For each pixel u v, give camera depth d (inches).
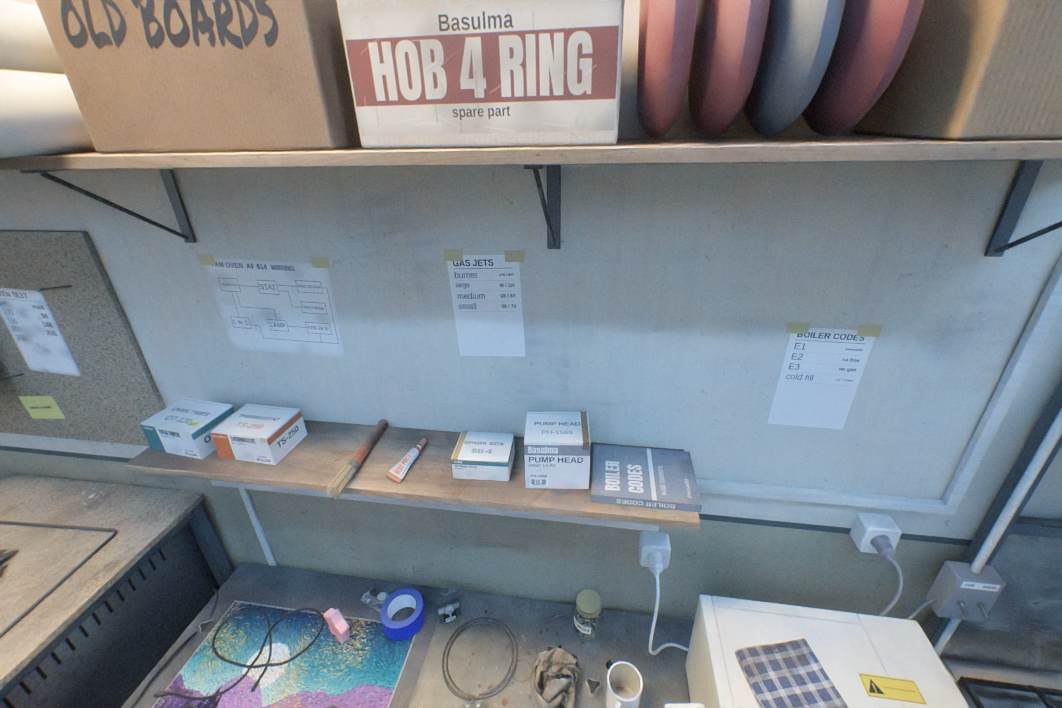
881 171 28.27
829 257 30.89
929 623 42.61
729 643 35.53
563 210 32.20
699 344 35.02
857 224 29.76
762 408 36.58
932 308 31.32
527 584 50.25
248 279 38.49
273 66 21.70
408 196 33.44
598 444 40.02
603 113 20.94
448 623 48.26
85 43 22.53
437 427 42.50
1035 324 30.16
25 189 38.08
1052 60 17.35
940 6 20.13
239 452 38.67
